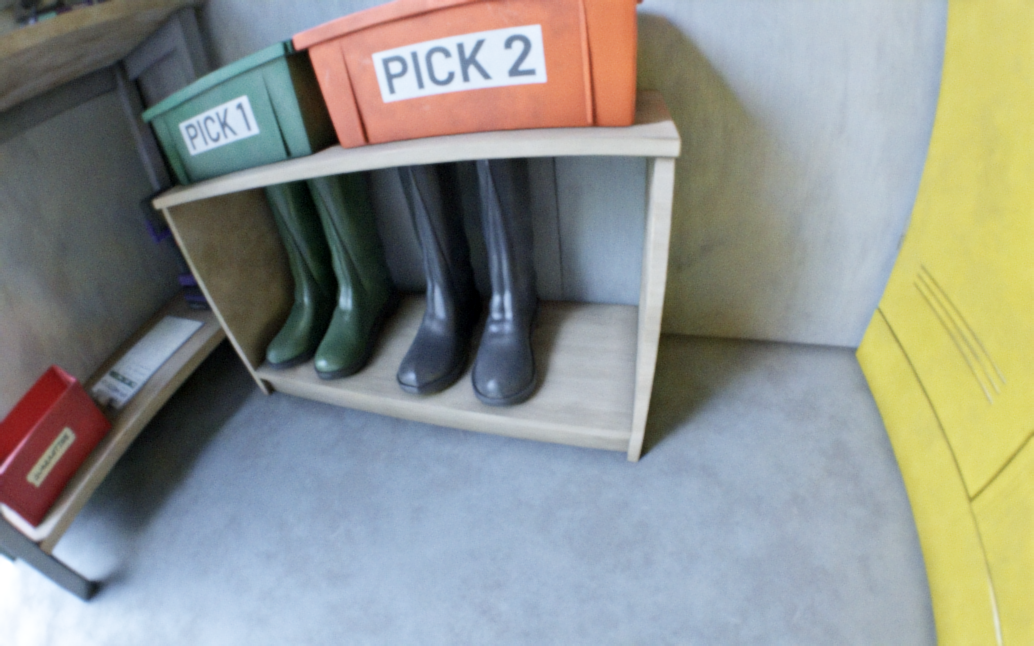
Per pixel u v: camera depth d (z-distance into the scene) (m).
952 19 0.288
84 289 0.741
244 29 0.650
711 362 0.780
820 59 0.455
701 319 0.818
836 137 0.518
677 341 0.842
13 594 0.388
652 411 0.711
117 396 0.671
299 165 0.445
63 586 0.393
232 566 0.538
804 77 0.483
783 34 0.455
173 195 0.535
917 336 0.500
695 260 0.742
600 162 0.681
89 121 0.668
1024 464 0.226
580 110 0.366
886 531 0.432
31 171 0.541
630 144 0.340
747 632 0.395
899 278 0.561
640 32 0.527
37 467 0.425
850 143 0.514
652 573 0.490
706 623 0.419
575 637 0.439
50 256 0.634
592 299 0.865
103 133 0.719
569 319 0.822
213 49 0.689
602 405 0.642
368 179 0.824
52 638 0.350
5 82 0.312
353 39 0.362
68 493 0.468
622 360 0.714
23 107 0.460
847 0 0.380
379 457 0.706
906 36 0.367
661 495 0.582
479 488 0.637
